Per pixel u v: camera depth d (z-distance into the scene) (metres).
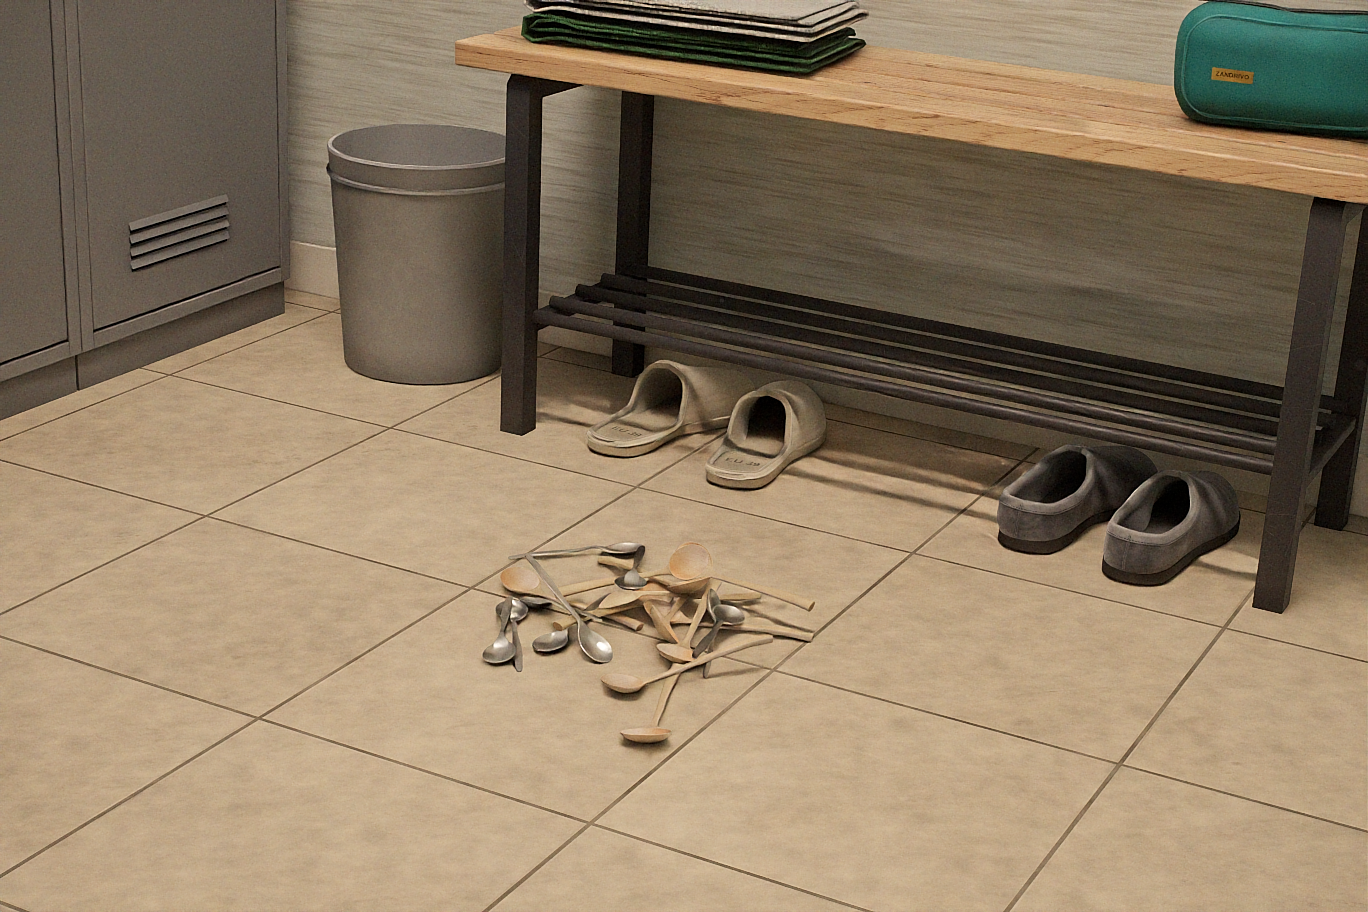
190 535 2.279
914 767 1.884
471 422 2.635
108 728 1.883
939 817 1.807
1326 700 2.041
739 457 2.519
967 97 2.305
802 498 2.454
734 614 2.135
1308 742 1.961
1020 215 2.575
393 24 2.910
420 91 2.920
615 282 2.711
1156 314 2.532
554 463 2.520
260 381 2.738
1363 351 2.368
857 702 1.993
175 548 2.246
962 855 1.752
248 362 2.804
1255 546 2.384
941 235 2.629
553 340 2.925
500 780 1.830
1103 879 1.728
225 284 2.865
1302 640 2.162
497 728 1.915
